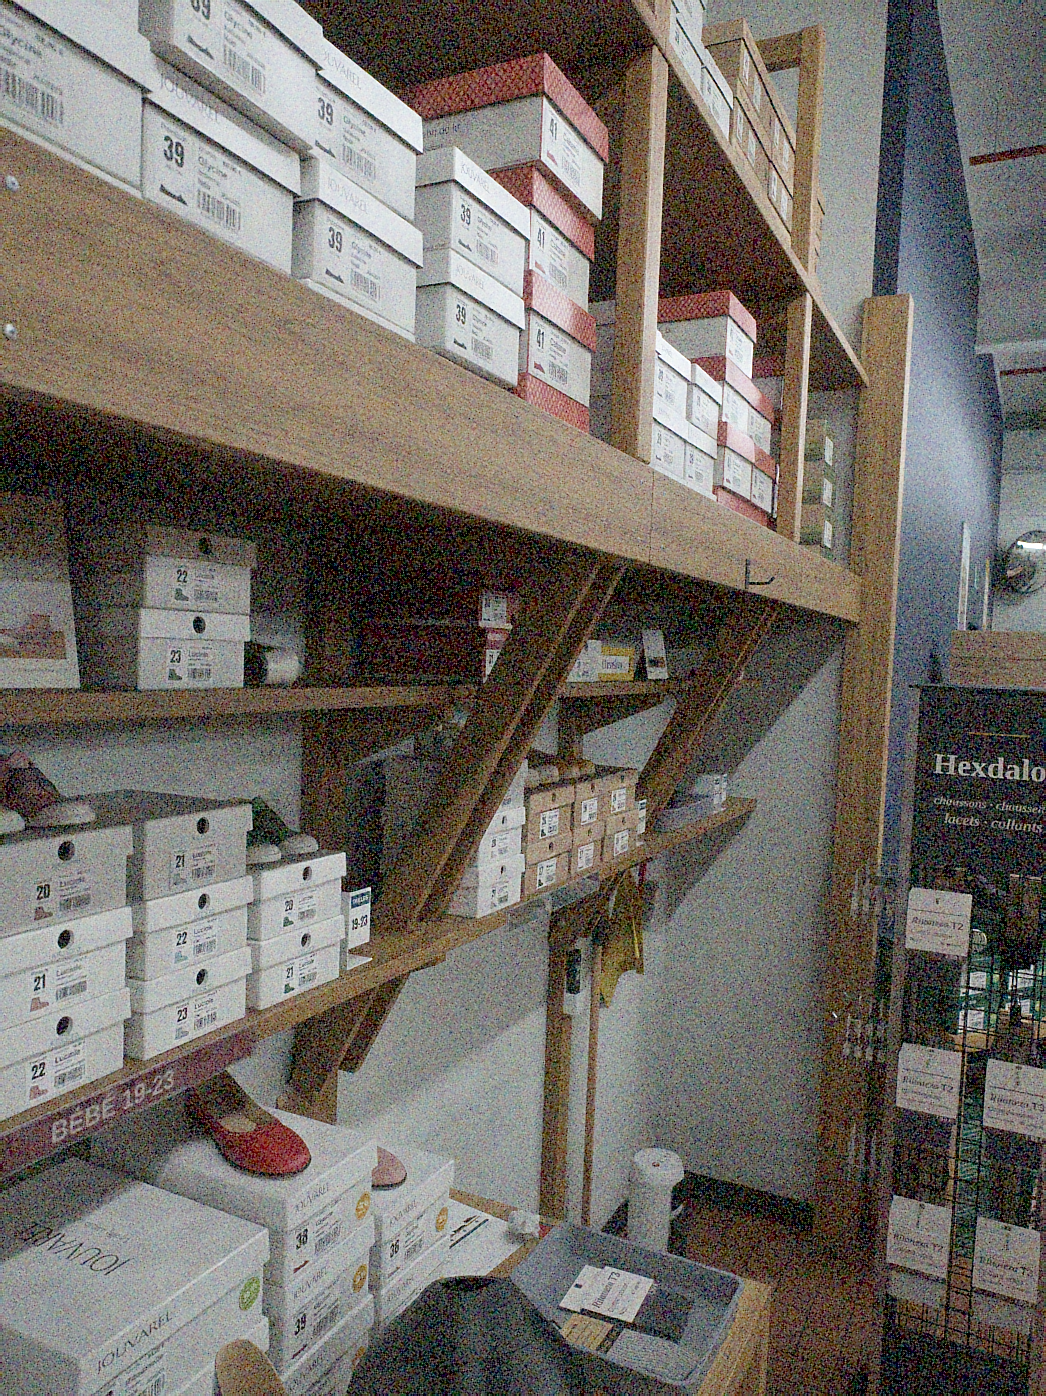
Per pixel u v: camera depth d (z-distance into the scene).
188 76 0.803
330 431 0.831
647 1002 3.484
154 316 0.664
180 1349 1.037
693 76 2.003
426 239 1.138
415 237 1.070
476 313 1.184
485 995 2.428
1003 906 3.242
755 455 2.249
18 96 0.667
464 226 1.145
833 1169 3.330
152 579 1.082
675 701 3.560
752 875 3.461
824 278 3.290
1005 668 4.709
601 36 1.435
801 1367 2.747
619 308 1.486
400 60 1.512
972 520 6.782
